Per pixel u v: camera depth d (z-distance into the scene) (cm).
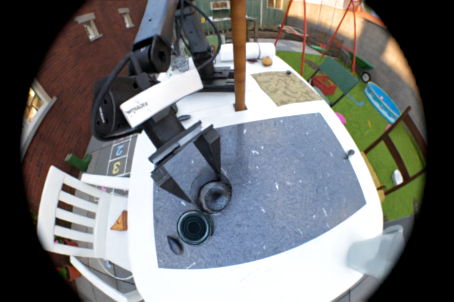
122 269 67.1
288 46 286.6
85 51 112.6
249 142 38.6
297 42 327.0
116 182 42.7
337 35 222.2
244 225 27.5
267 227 26.6
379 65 133.3
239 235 26.4
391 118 114.7
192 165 36.4
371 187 25.6
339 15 161.6
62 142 96.1
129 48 271.9
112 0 113.5
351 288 37.4
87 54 120.8
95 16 93.5
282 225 26.3
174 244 24.2
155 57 15.1
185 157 38.0
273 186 31.4
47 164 65.5
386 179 79.6
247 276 21.2
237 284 20.3
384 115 126.8
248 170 34.3
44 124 60.3
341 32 199.7
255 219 27.9
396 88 107.4
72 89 107.3
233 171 34.5
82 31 82.0
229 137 40.1
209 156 24.0
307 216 26.3
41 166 54.6
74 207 96.6
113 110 10.2
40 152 54.4
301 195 29.3
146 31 13.5
